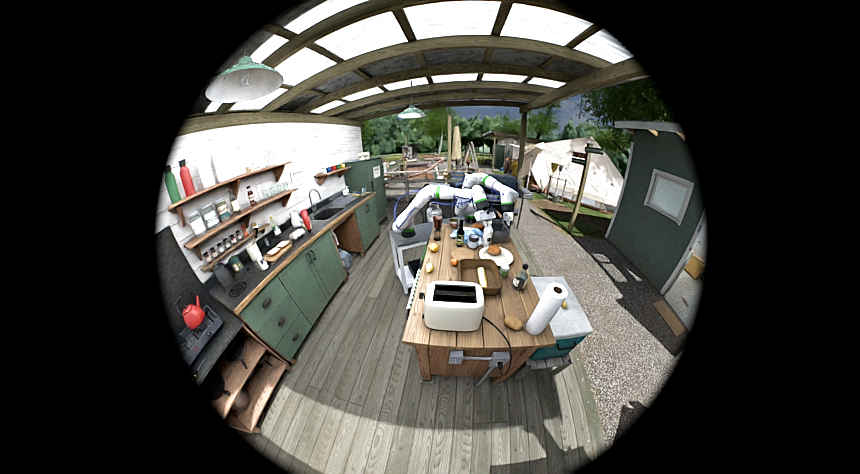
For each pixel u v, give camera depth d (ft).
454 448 2.241
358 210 8.013
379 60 3.057
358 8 1.200
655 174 4.870
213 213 2.384
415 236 6.096
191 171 1.728
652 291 4.909
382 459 1.946
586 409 2.269
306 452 1.639
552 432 2.093
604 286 6.097
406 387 3.685
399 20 1.850
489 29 2.224
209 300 2.399
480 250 4.275
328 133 7.316
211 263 2.492
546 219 13.145
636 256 6.847
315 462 1.486
